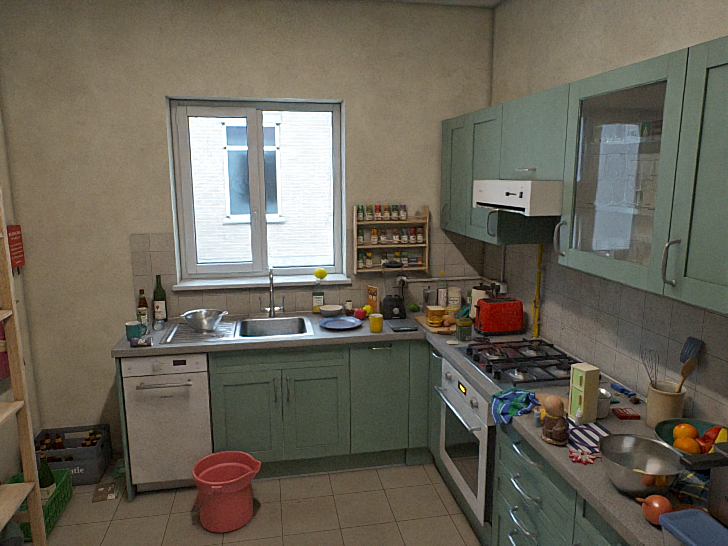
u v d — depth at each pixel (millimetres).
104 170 3214
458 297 3629
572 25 2617
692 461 1275
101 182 3223
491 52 3525
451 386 2722
